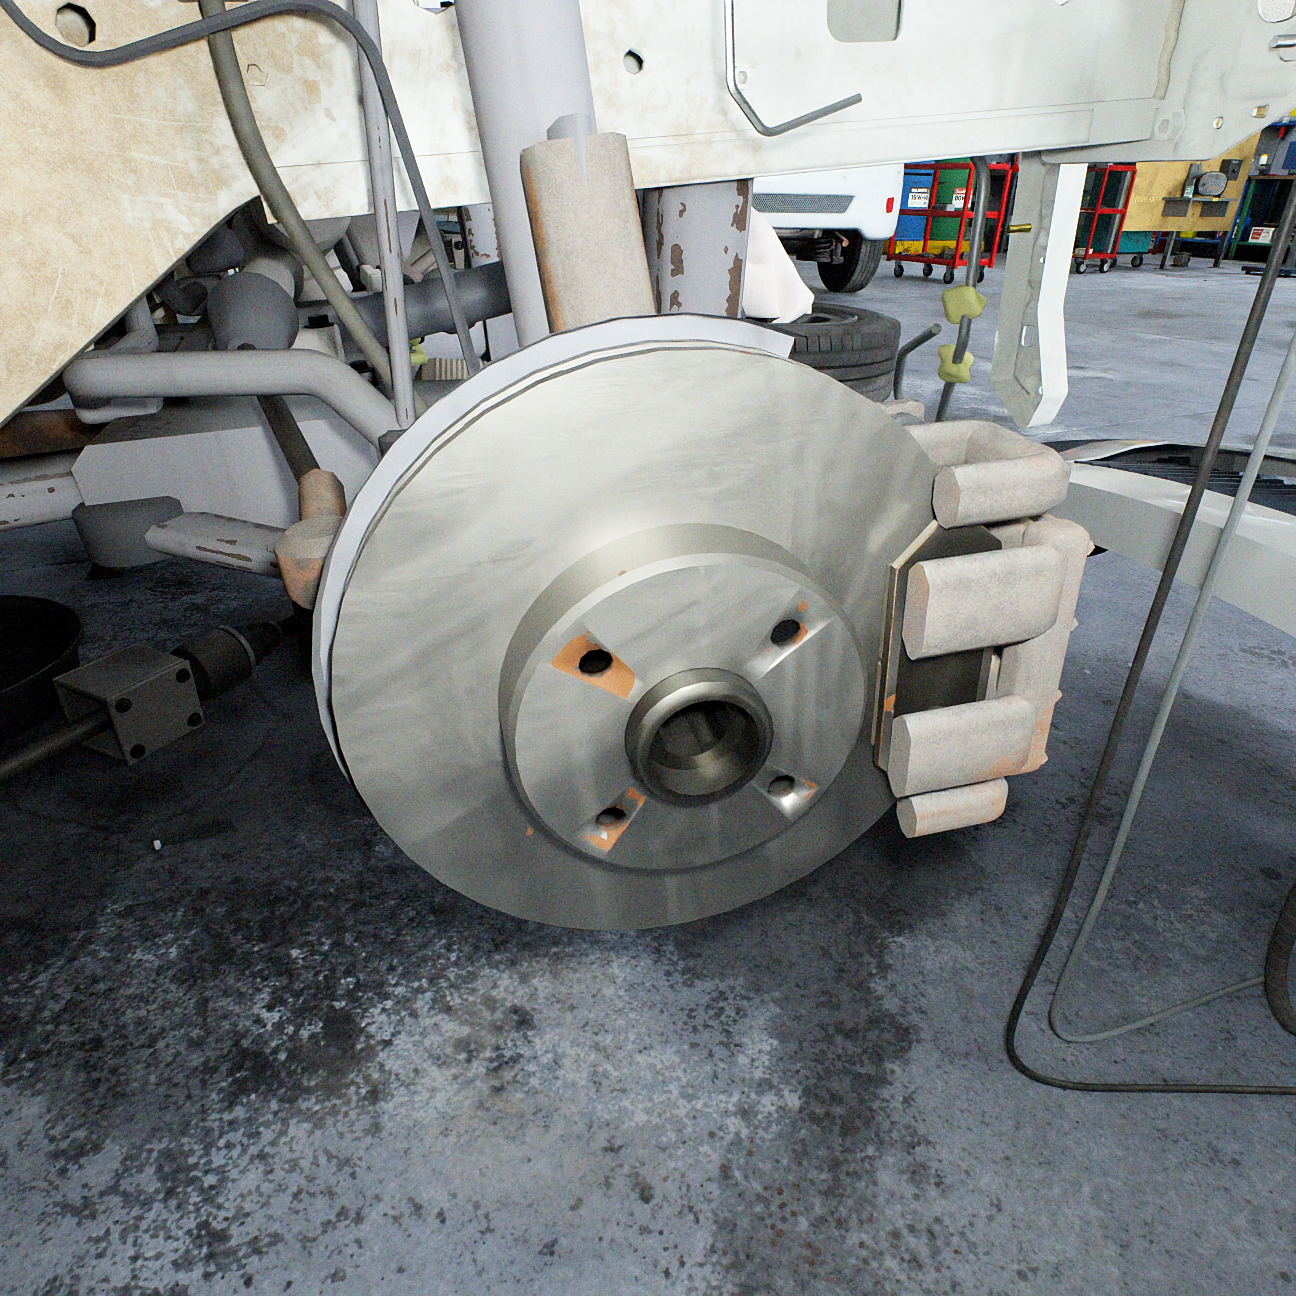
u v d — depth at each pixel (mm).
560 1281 559
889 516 334
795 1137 647
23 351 431
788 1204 604
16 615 1252
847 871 902
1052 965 797
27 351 432
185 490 592
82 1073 682
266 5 355
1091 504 850
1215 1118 667
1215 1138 653
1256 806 1012
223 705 1163
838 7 540
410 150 359
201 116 411
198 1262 565
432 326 623
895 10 551
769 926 832
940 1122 660
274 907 842
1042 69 528
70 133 399
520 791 325
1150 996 768
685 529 312
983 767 363
